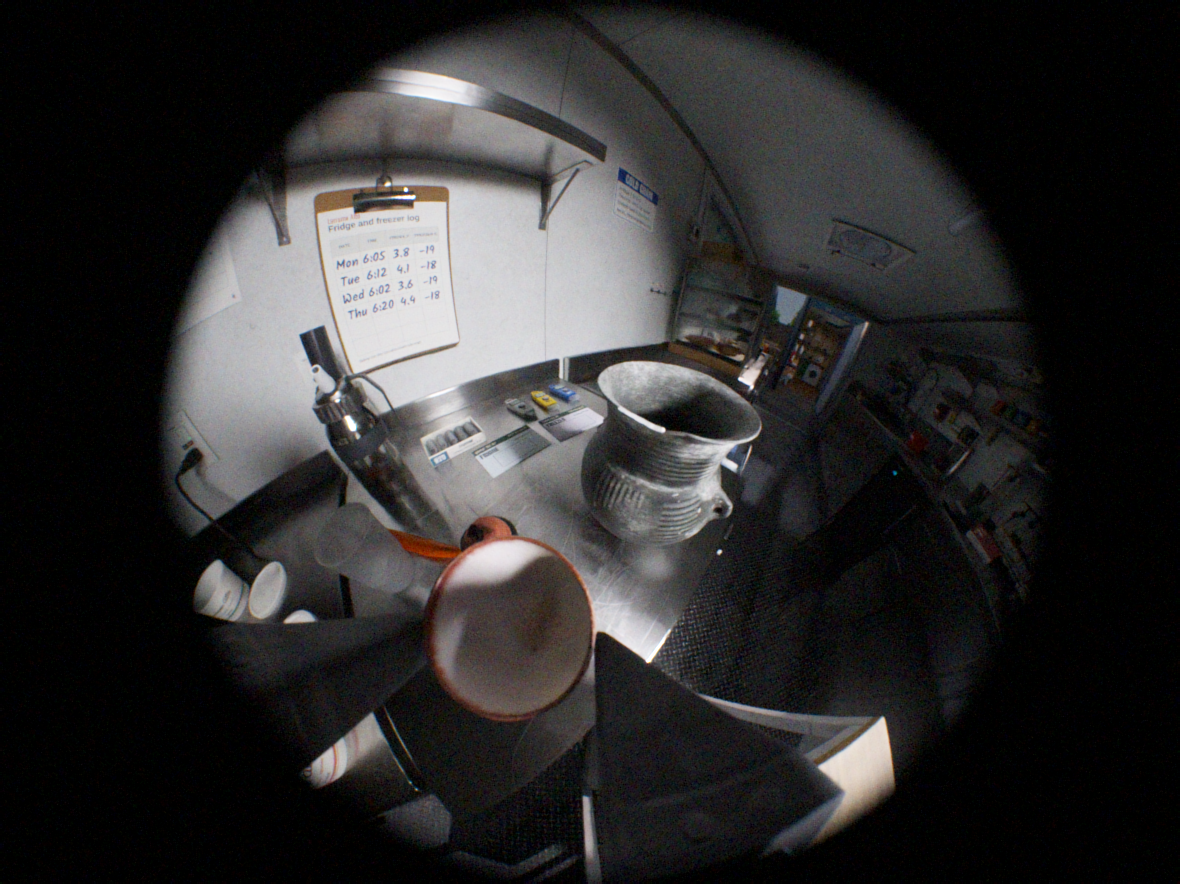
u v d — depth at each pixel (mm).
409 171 113
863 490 1026
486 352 443
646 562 234
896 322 953
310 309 127
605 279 571
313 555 138
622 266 583
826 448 1974
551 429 416
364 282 171
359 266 151
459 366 409
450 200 196
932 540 304
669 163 397
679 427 268
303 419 179
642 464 163
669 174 432
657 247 631
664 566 231
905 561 417
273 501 137
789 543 1172
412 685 87
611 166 323
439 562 192
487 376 462
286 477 160
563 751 77
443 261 251
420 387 360
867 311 1342
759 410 2955
